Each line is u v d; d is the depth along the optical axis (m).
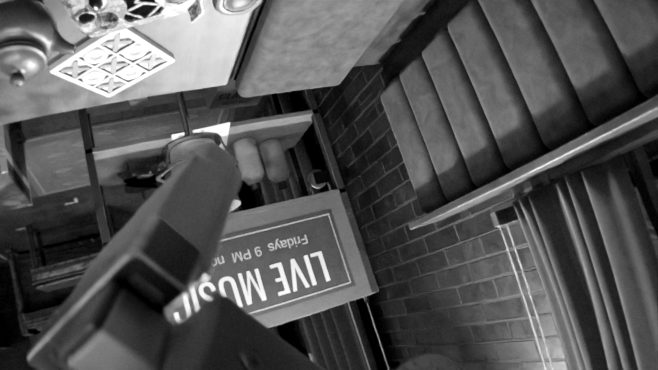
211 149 0.110
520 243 1.410
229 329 0.064
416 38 1.600
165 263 0.070
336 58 1.489
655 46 0.794
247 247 1.663
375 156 2.083
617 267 0.983
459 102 1.374
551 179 1.239
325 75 1.588
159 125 2.590
